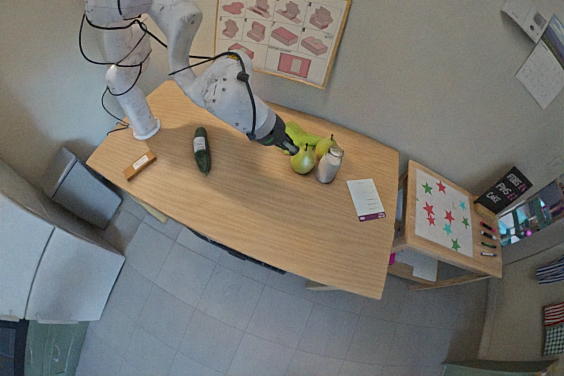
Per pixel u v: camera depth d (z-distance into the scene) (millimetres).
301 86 709
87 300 699
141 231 1192
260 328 1015
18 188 363
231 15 490
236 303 1073
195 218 534
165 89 806
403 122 659
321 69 562
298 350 965
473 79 385
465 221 631
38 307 340
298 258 515
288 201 592
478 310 1087
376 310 1115
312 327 1045
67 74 603
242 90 293
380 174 682
